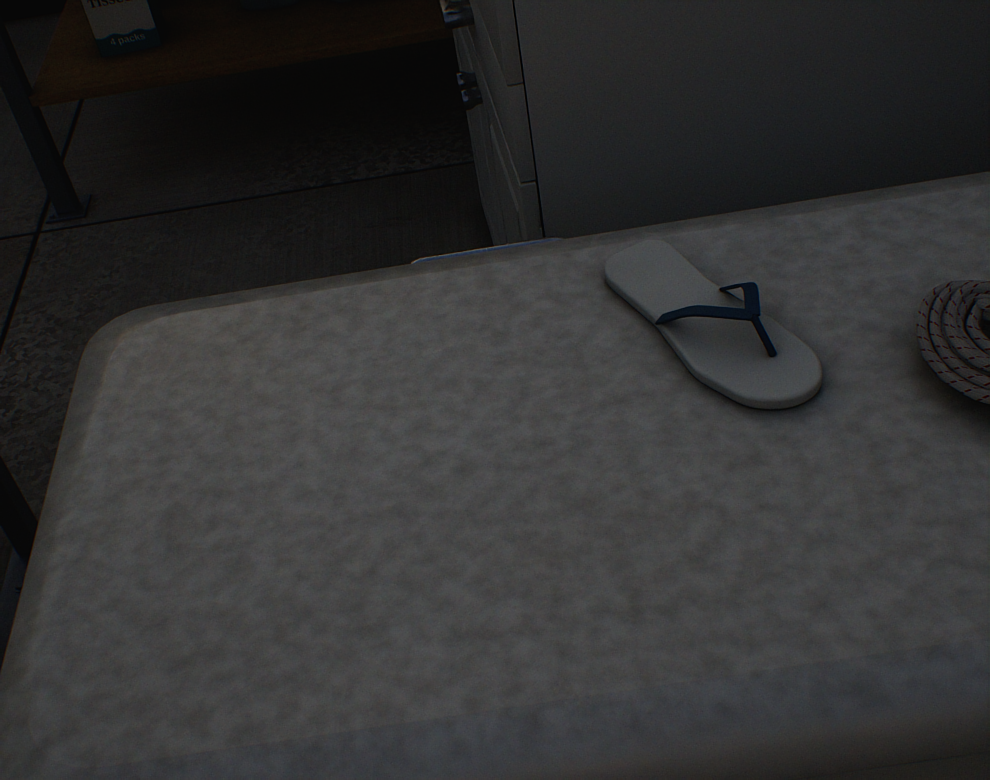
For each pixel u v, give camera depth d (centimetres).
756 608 87.8
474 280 120.2
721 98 146.2
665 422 102.6
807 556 90.5
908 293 110.1
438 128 263.7
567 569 92.8
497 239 214.6
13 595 182.3
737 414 102.1
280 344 117.2
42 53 318.3
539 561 93.7
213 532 100.6
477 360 111.6
